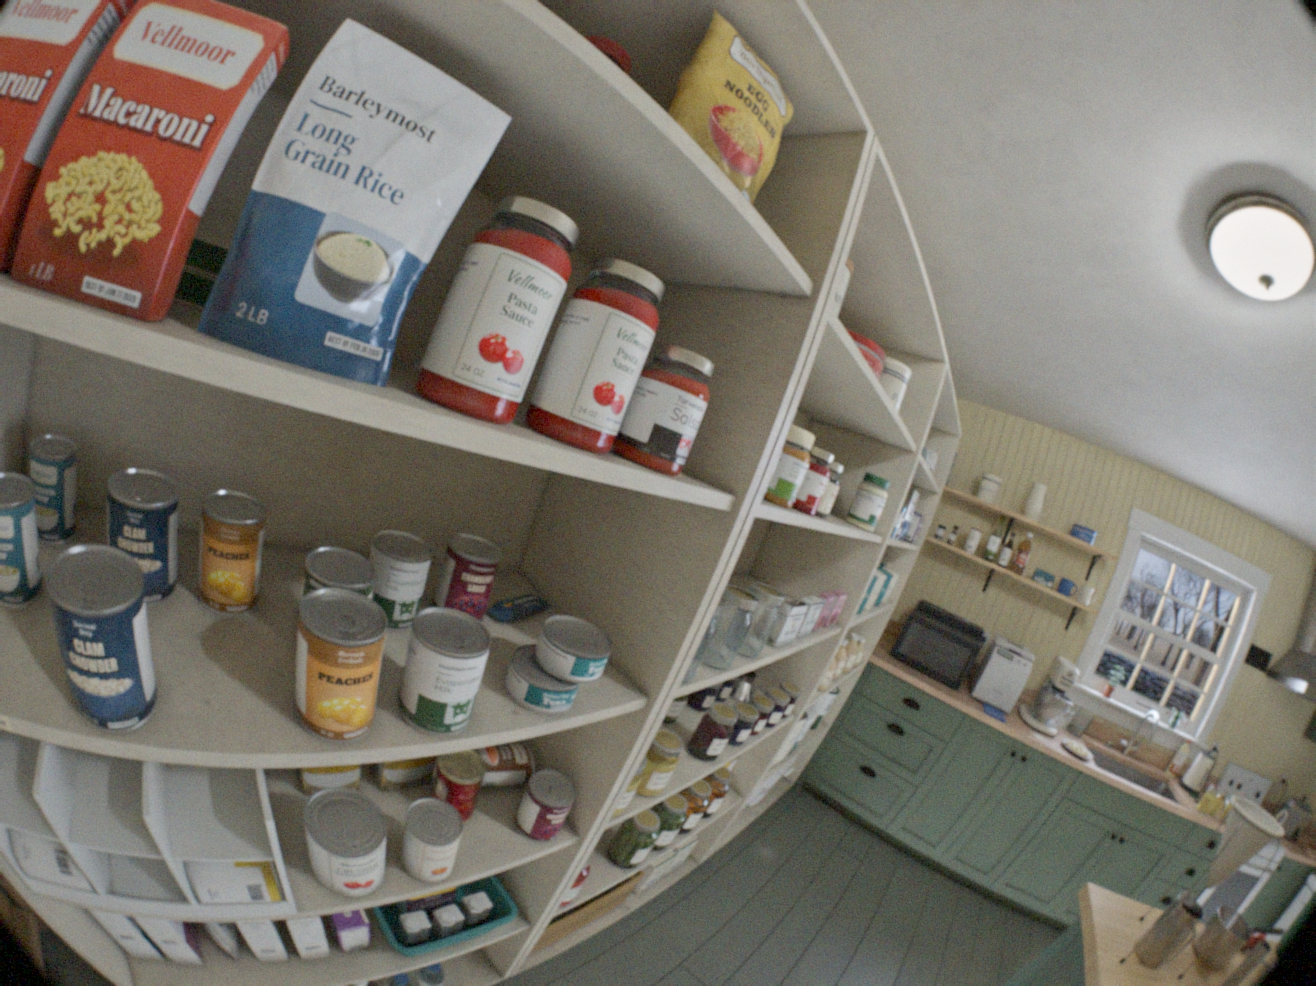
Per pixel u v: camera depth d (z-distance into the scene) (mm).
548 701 443
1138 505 1566
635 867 871
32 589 115
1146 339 853
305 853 323
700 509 569
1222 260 358
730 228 428
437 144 234
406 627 474
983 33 424
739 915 1143
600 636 525
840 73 408
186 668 225
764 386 541
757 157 418
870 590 1433
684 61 488
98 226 88
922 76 614
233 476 418
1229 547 1063
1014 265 1040
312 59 236
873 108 783
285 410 451
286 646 336
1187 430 1021
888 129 827
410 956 416
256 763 210
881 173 566
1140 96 290
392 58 188
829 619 1157
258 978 194
